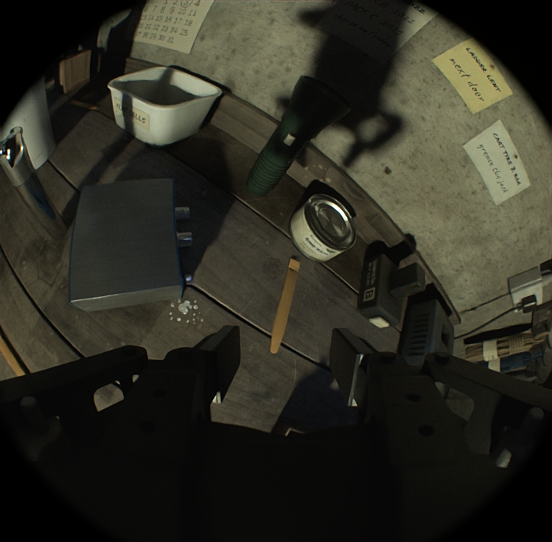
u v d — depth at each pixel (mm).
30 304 110
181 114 195
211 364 63
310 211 261
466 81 88
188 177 247
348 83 183
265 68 200
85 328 144
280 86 222
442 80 111
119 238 142
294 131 183
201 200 247
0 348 65
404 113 183
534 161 89
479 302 348
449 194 237
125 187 154
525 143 85
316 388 242
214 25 134
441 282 378
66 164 157
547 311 188
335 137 264
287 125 181
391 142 229
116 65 181
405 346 326
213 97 207
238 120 278
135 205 156
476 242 262
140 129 200
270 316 245
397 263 382
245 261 251
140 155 220
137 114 175
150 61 198
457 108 130
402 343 337
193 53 187
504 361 348
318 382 246
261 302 245
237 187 280
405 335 343
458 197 230
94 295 121
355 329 302
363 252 369
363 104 201
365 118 218
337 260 327
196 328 202
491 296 313
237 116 272
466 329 439
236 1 89
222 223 252
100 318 155
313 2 80
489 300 324
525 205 146
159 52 180
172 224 169
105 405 129
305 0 79
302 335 257
